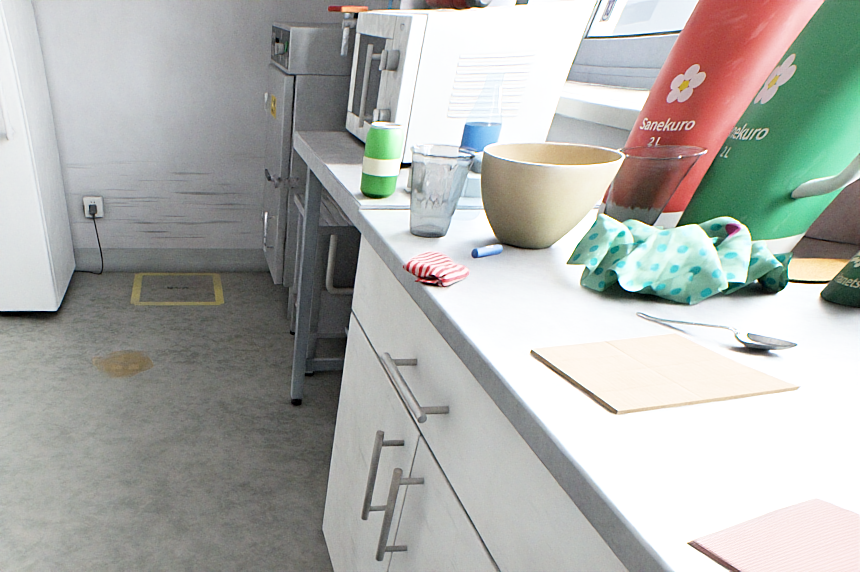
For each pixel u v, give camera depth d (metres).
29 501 1.734
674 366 0.615
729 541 0.414
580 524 0.501
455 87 1.276
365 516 0.992
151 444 1.977
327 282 2.241
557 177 0.824
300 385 2.156
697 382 0.589
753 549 0.409
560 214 0.862
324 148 1.535
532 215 0.869
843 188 0.834
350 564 1.262
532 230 0.889
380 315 1.007
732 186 0.834
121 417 2.100
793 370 0.617
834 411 0.555
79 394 2.213
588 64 1.603
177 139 2.887
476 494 0.684
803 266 0.835
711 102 0.903
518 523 0.597
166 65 2.714
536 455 0.541
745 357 0.641
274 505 1.752
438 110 1.299
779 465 0.490
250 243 3.207
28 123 2.326
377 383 1.035
